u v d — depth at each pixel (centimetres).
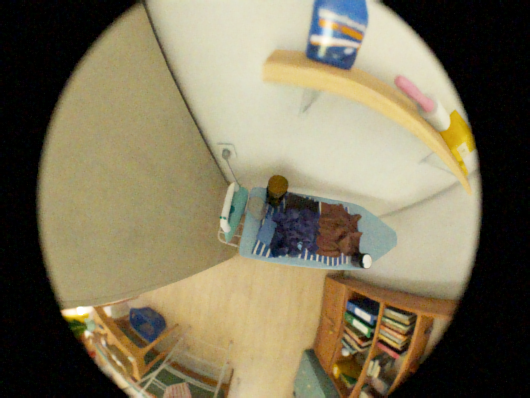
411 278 37.7
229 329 97.0
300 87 21.7
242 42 14.3
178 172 32.2
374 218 51.2
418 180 30.9
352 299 69.8
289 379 67.3
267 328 97.4
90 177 8.9
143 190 21.0
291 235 44.7
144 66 11.3
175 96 22.9
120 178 15.0
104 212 12.2
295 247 42.6
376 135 25.4
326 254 46.5
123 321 74.9
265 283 116.1
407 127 8.2
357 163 38.6
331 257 46.0
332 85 8.8
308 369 59.6
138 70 10.6
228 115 32.5
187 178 37.0
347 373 33.2
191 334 91.8
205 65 18.7
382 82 11.8
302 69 8.3
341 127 28.1
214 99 27.6
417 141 18.6
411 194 41.2
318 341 78.8
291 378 67.8
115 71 6.5
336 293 85.1
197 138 37.9
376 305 52.2
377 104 8.3
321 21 5.3
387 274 59.1
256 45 14.8
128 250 17.4
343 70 9.8
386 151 28.4
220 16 9.0
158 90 17.4
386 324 31.4
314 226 42.5
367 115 21.7
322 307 102.3
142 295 104.3
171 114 23.9
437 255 23.6
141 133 17.5
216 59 17.6
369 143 29.0
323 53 8.8
